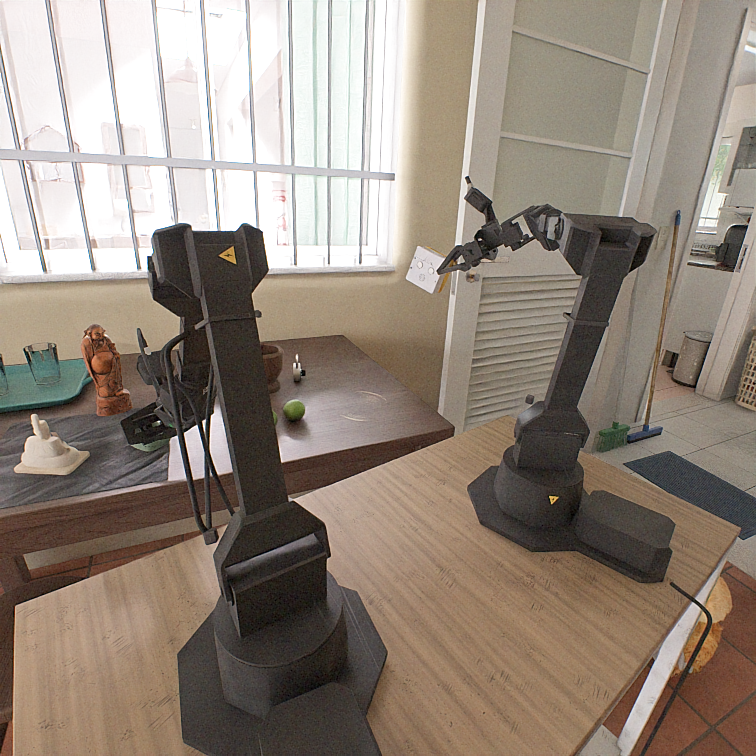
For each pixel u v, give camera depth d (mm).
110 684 411
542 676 440
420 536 625
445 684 429
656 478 2101
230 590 366
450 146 1525
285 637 384
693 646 1148
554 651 466
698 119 1994
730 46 1918
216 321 363
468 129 1317
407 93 1397
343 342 1498
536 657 459
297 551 405
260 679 364
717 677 1183
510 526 640
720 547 623
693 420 2734
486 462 815
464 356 1609
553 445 641
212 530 380
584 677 440
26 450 728
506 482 659
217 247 364
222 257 366
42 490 691
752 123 3998
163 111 1156
